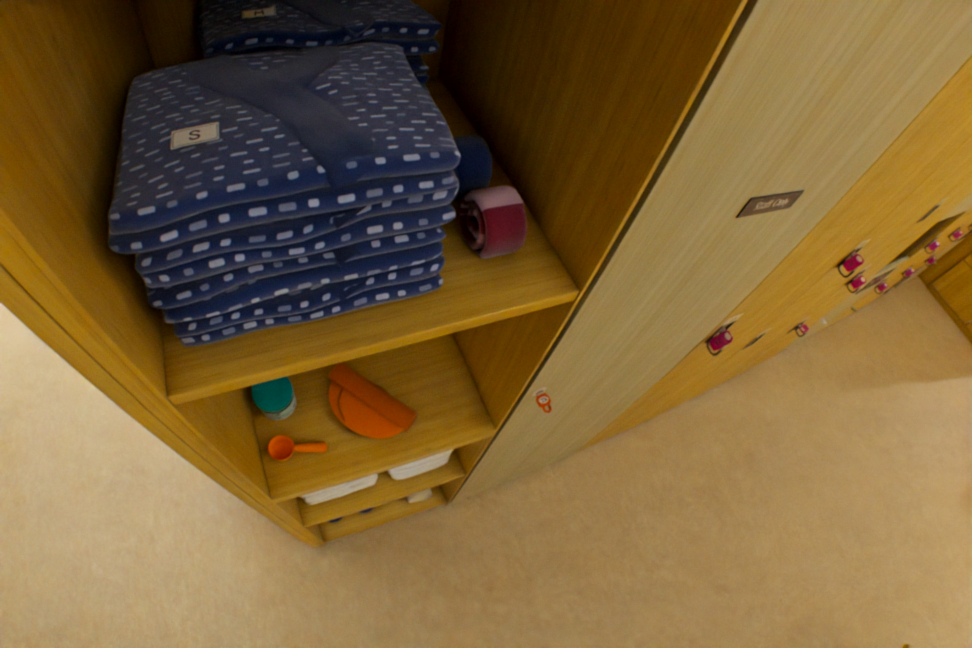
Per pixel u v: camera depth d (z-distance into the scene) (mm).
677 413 2011
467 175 543
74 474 1390
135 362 327
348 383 881
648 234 484
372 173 333
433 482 1209
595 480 1776
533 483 1732
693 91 317
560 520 1665
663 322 779
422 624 1381
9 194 187
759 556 1676
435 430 902
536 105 520
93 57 321
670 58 326
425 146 352
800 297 1200
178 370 399
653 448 1894
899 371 2468
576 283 543
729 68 306
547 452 1457
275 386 824
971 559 1780
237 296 381
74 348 278
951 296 2924
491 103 618
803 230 701
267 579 1366
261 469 768
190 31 528
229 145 313
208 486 1494
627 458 1851
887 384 2379
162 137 312
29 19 217
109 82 357
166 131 315
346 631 1325
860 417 2192
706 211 493
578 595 1512
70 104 271
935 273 3039
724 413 2053
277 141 322
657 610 1510
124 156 305
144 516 1380
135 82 362
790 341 2052
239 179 299
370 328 464
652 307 688
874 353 2509
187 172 296
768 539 1724
